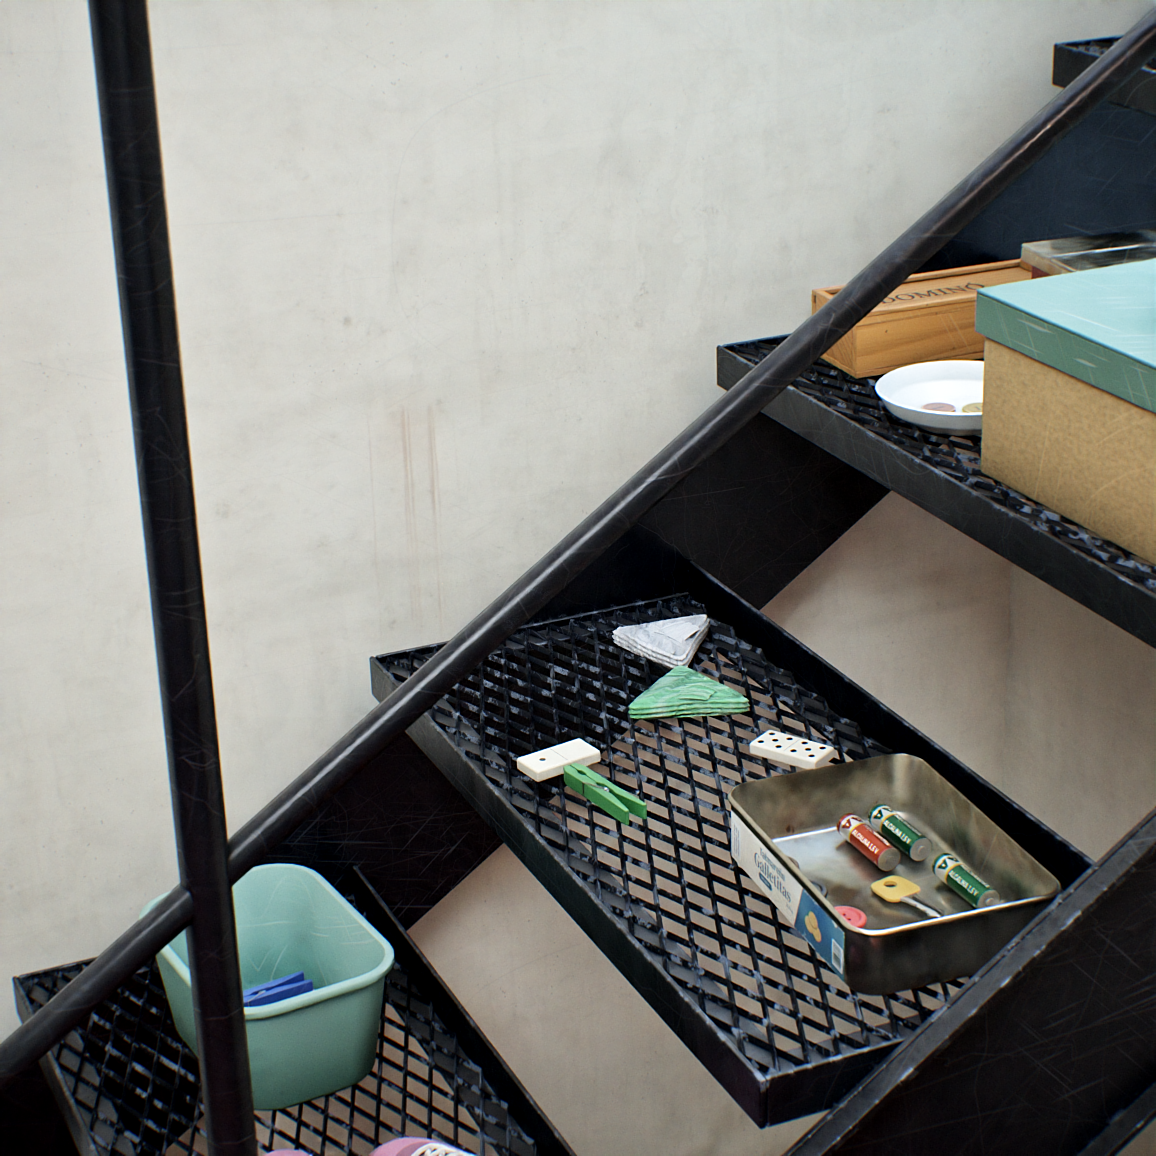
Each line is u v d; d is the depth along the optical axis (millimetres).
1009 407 1476
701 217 1790
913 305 1689
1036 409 1450
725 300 1822
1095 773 1953
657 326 1807
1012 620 2024
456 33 1669
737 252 1812
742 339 1839
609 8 1707
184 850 1039
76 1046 1647
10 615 1685
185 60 1603
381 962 1581
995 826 1404
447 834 1825
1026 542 1443
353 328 1713
